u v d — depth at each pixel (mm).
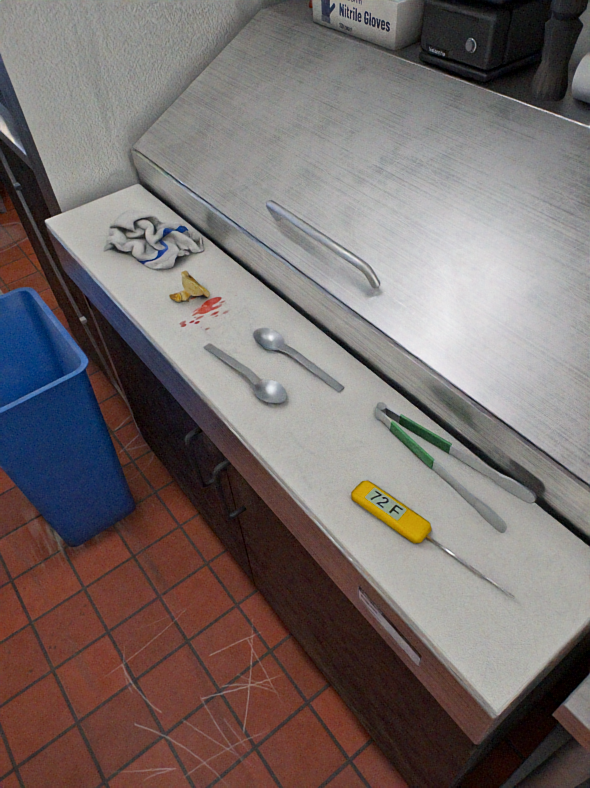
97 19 1129
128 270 1115
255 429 844
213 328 993
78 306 1885
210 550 1704
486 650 628
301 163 1033
